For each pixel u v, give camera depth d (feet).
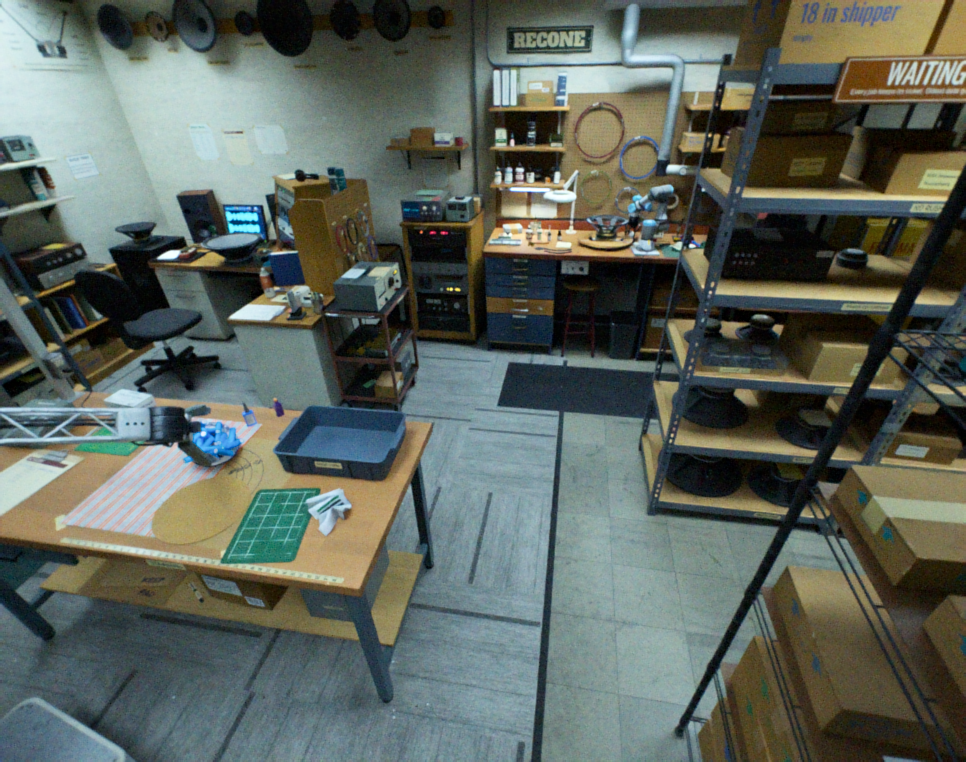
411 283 13.087
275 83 12.529
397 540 8.140
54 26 11.658
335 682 6.249
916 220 10.973
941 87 4.553
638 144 11.900
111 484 5.386
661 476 7.947
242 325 10.046
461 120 12.311
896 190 5.326
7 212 10.419
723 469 8.627
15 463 5.700
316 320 9.862
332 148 13.233
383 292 9.807
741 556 7.773
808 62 4.741
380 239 14.528
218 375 12.740
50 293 11.107
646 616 6.942
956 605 2.244
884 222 10.872
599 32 10.828
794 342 6.953
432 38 11.405
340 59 11.972
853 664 3.143
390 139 12.210
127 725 5.868
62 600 7.292
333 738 5.721
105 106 13.075
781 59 4.751
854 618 3.409
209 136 13.591
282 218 12.912
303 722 5.868
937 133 5.585
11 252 11.165
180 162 14.174
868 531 2.844
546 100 11.025
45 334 11.202
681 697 6.040
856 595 2.684
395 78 12.013
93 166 12.880
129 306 10.543
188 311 12.327
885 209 5.224
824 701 3.110
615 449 10.016
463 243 12.209
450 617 6.973
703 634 6.709
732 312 11.994
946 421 7.158
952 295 5.911
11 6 10.765
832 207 5.296
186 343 14.305
